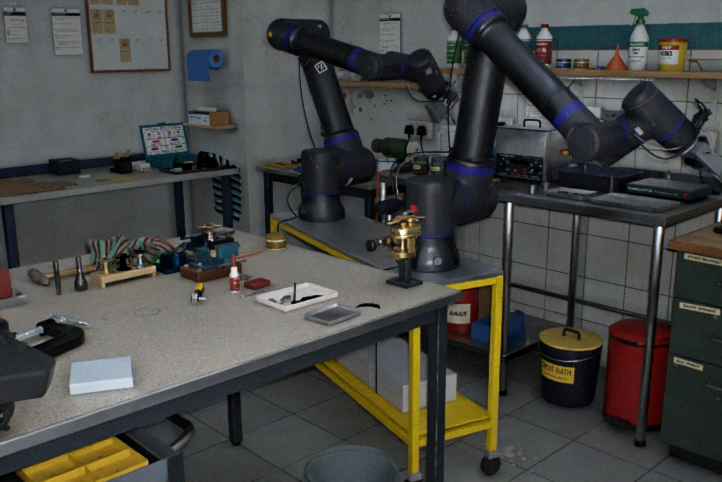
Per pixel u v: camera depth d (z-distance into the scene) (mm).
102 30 4102
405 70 2973
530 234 3683
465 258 2607
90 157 4194
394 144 3869
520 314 3464
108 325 1750
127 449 1584
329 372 2983
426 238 2439
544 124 3510
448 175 2539
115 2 4126
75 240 4216
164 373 1485
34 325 1752
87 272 2178
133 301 1919
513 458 2737
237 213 4223
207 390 1525
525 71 2129
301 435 2917
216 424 3007
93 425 1327
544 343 3124
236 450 2808
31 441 1254
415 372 2385
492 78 2400
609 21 3209
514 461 2717
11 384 1187
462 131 2483
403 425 2516
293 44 3184
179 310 1850
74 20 3993
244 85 4088
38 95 3944
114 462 1565
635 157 3232
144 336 1680
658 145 3149
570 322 3535
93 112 4162
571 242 3462
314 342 1655
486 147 2486
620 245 3351
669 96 3081
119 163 3969
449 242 2465
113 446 1630
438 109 3069
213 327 1733
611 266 3401
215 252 2066
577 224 3424
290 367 1667
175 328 1728
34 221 4042
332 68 3346
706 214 3055
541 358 3172
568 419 3024
